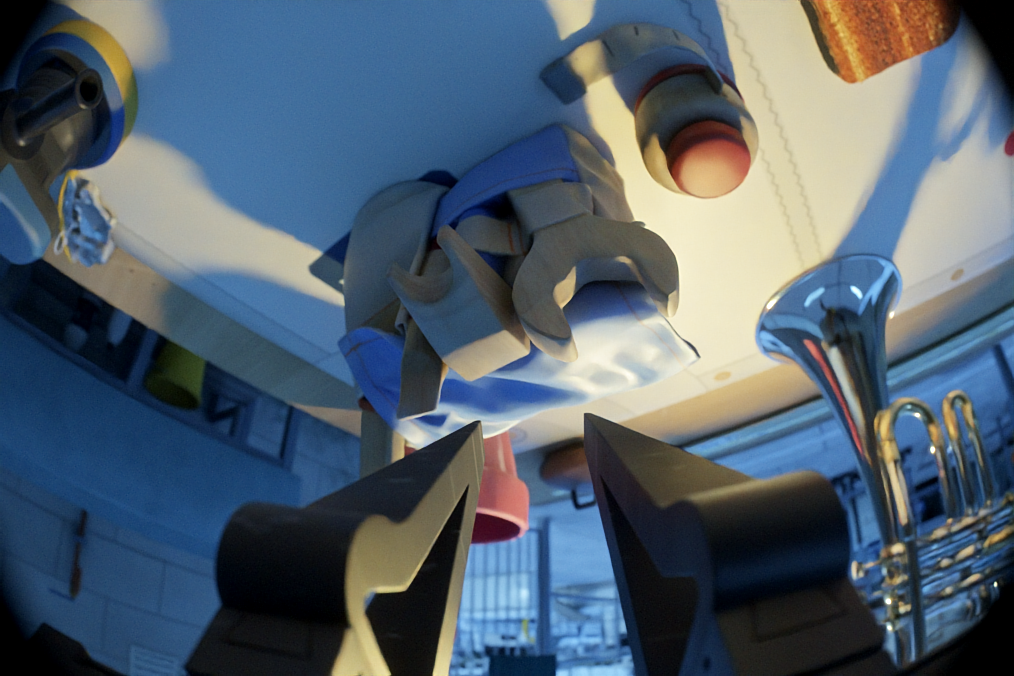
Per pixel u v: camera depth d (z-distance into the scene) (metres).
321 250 0.324
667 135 0.205
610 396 0.481
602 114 0.240
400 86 0.228
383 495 0.080
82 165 0.216
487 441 0.408
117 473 0.998
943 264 0.305
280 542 0.054
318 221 0.302
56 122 0.130
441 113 0.242
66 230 0.276
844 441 2.741
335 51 0.209
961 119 0.194
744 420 0.533
